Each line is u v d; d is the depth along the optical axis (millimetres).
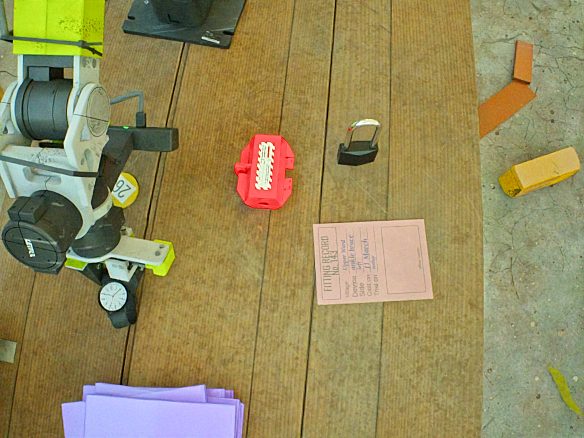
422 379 543
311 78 661
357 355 552
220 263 584
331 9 698
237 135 635
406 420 530
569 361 1262
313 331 560
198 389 489
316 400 537
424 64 669
